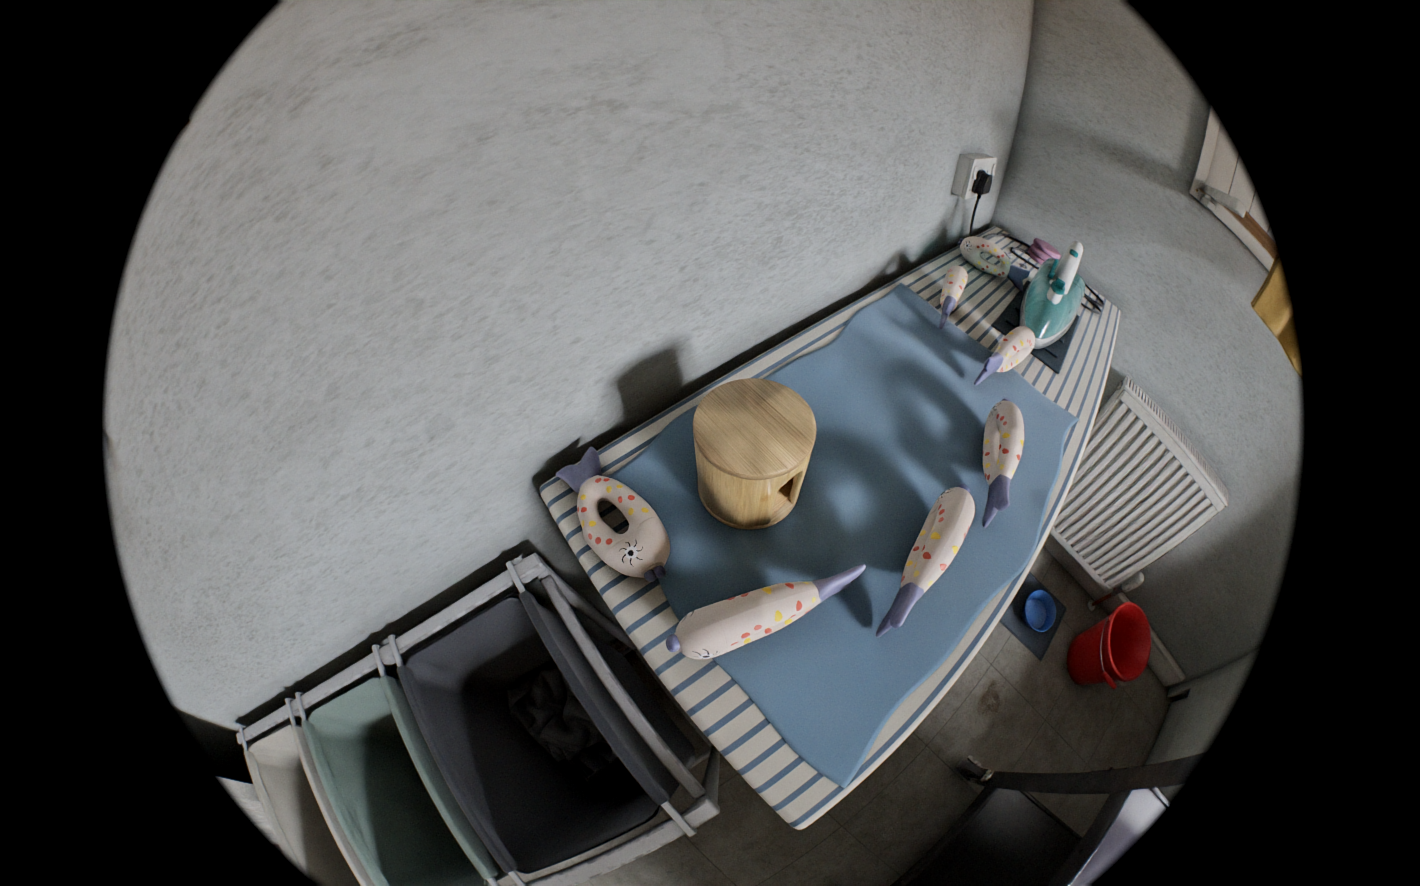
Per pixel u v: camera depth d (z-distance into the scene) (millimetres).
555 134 229
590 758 534
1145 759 479
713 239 386
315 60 86
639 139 270
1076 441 412
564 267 309
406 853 240
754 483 309
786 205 413
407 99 149
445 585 444
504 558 491
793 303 542
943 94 424
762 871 636
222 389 150
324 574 298
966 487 338
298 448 225
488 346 308
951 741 815
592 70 208
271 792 178
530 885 210
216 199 88
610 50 203
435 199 207
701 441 321
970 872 415
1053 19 333
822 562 353
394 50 119
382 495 311
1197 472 494
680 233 358
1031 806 493
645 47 214
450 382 302
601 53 202
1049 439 416
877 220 537
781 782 236
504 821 294
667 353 453
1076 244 474
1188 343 483
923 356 513
